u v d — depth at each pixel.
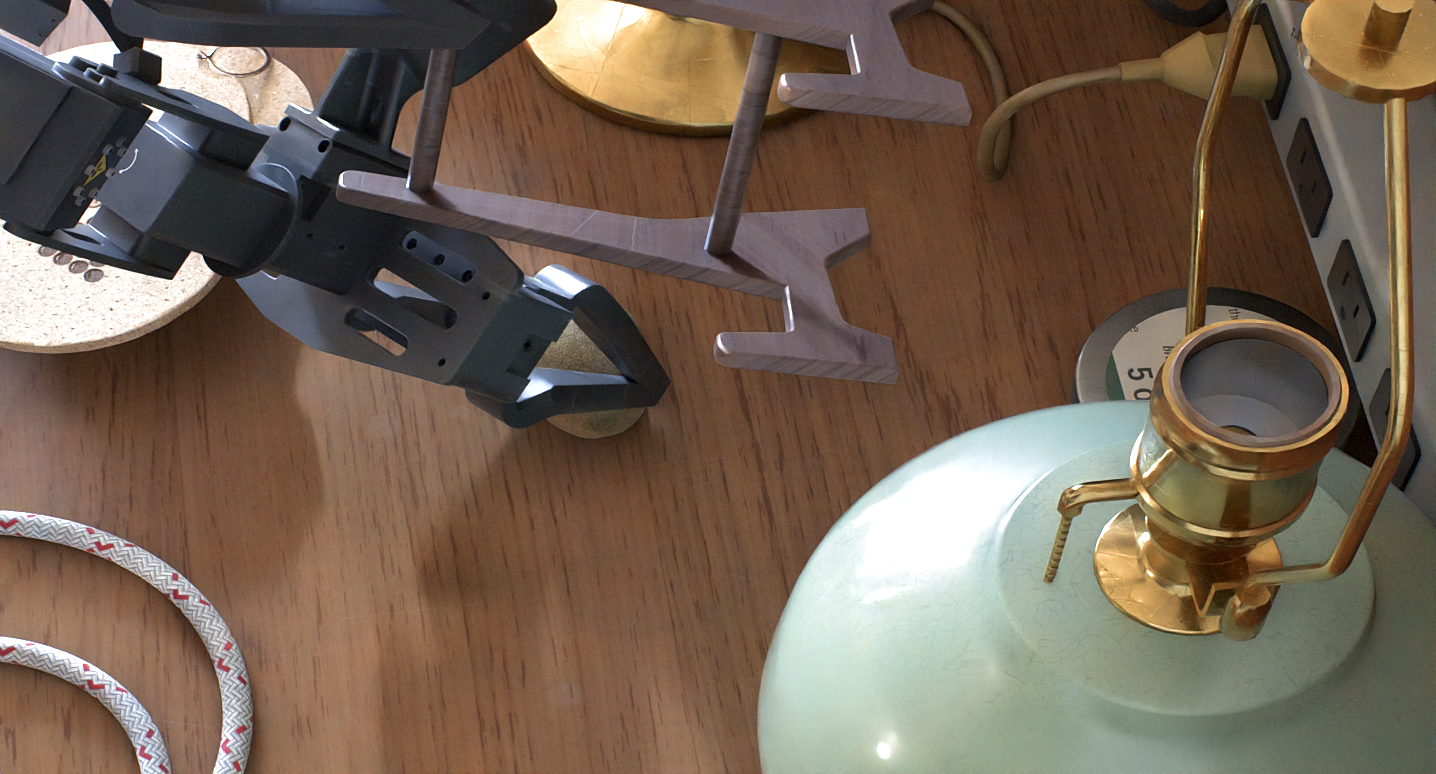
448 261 0.942
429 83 0.733
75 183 0.869
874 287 1.073
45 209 0.866
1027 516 0.750
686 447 1.034
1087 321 1.067
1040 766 0.738
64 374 1.045
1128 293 1.074
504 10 0.916
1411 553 0.778
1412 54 0.547
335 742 0.969
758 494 1.024
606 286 1.070
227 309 1.061
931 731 0.749
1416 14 0.553
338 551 1.008
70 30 1.130
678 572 1.007
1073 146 1.110
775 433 1.038
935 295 1.072
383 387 1.045
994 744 0.742
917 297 1.071
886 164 1.103
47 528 1.001
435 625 0.994
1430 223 0.907
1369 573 0.744
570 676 0.984
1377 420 0.905
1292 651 0.729
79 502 1.016
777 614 0.999
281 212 0.919
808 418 1.042
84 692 0.976
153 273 0.916
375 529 1.013
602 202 1.091
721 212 0.736
